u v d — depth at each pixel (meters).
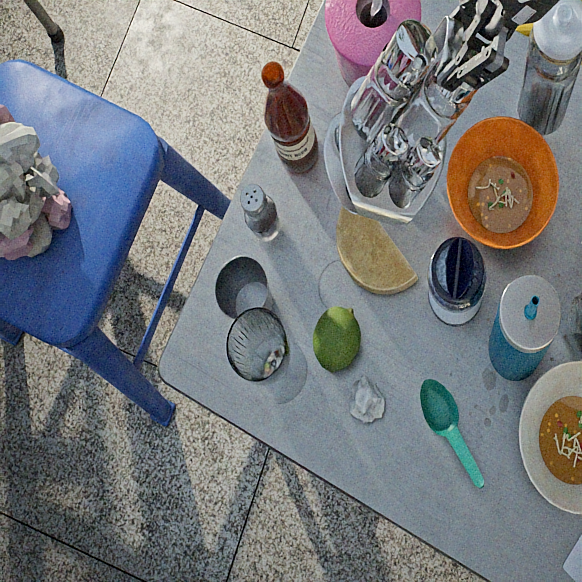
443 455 1.177
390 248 1.216
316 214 1.259
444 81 0.953
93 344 1.353
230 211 1.260
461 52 0.928
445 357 1.209
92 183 1.353
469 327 1.220
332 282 1.234
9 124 1.209
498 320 1.034
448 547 1.148
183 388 1.198
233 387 1.198
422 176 1.026
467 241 1.109
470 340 1.215
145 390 1.565
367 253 1.215
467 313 1.157
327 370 1.204
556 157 1.282
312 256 1.244
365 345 1.213
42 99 1.386
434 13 1.338
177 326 1.218
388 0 1.212
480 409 1.192
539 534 1.153
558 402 1.177
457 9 0.973
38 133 1.372
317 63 1.317
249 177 1.272
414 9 1.210
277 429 1.184
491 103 1.302
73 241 1.330
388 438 1.182
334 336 1.154
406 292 1.231
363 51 1.193
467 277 1.091
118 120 1.378
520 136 1.237
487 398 1.196
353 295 1.230
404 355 1.210
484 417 1.190
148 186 1.362
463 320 1.187
